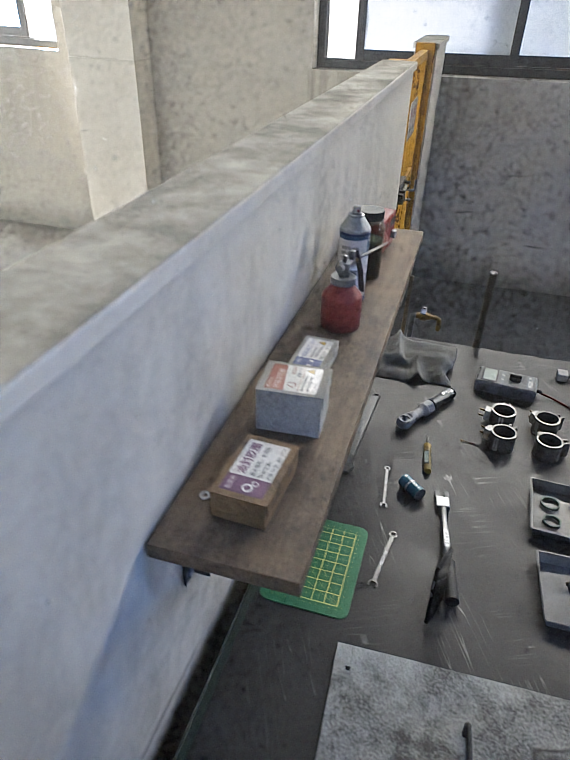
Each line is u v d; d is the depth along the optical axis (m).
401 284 1.445
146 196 0.855
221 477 0.799
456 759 0.957
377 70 2.191
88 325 0.539
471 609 1.190
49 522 0.557
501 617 1.177
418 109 3.395
